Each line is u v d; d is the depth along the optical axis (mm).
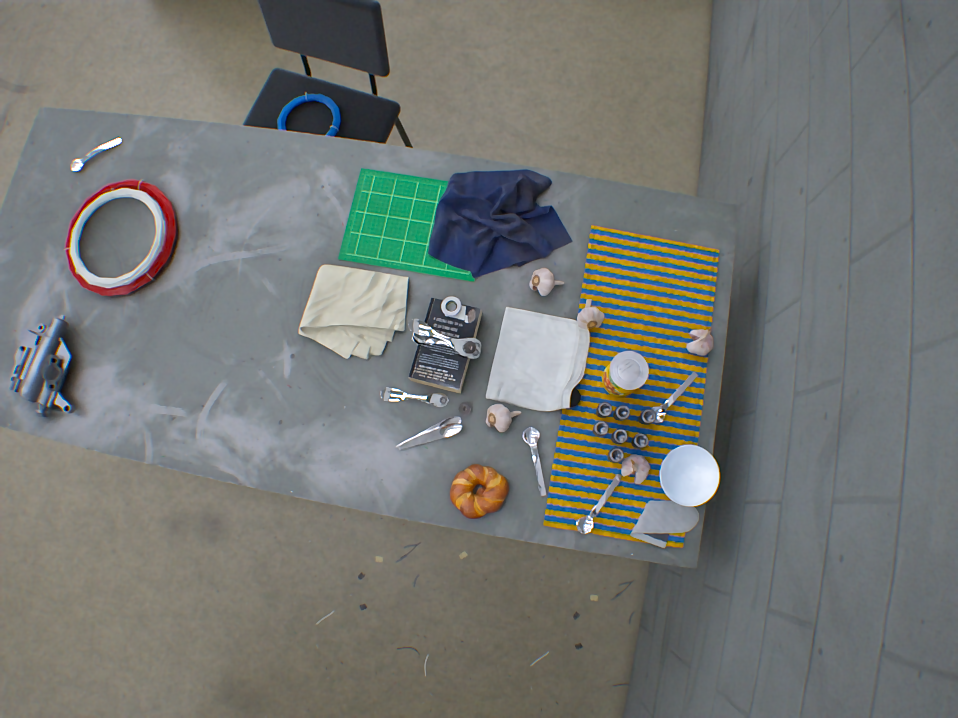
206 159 1509
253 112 1954
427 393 1404
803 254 1316
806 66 1424
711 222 1483
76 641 2080
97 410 1391
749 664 1197
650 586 2080
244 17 2562
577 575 2147
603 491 1362
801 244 1334
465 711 2058
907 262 905
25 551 2137
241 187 1494
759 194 1666
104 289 1420
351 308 1421
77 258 1408
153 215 1481
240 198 1489
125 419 1387
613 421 1391
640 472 1331
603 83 2500
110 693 2047
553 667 2088
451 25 2550
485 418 1394
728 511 1504
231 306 1438
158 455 1373
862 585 874
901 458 843
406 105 2476
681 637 1652
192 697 2053
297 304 1440
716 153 2195
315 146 1515
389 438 1385
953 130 813
